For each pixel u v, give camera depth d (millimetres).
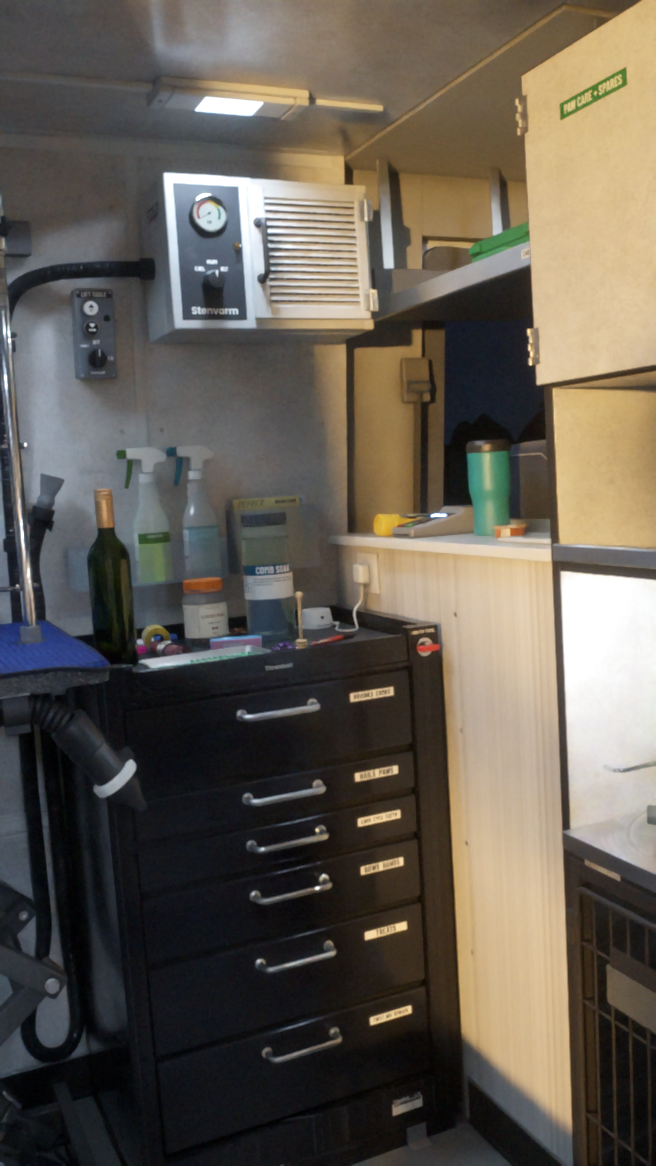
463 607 1801
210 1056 1722
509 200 2347
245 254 1862
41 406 1943
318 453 2203
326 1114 1818
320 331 1968
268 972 1720
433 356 2366
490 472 1883
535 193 1385
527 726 1658
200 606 1934
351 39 1528
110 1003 1780
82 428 1983
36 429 1947
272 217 1867
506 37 1553
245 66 1605
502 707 1719
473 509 1925
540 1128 1733
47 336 1924
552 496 1444
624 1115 1565
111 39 1472
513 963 1763
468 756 1835
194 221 1810
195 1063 1711
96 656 1497
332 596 2278
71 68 1565
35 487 1966
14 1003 1561
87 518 2019
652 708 1535
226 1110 1741
